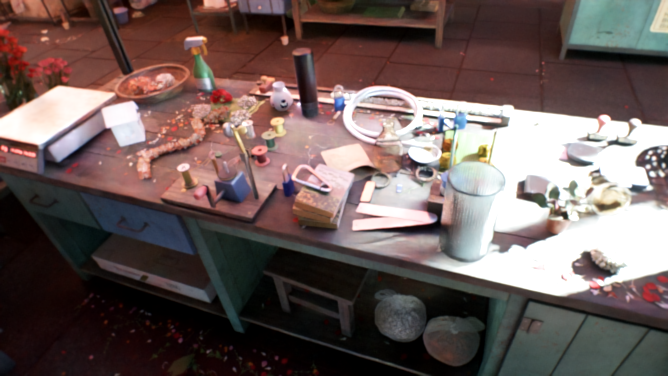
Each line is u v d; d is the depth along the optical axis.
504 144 1.283
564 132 1.312
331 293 1.293
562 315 0.896
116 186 1.256
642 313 0.811
